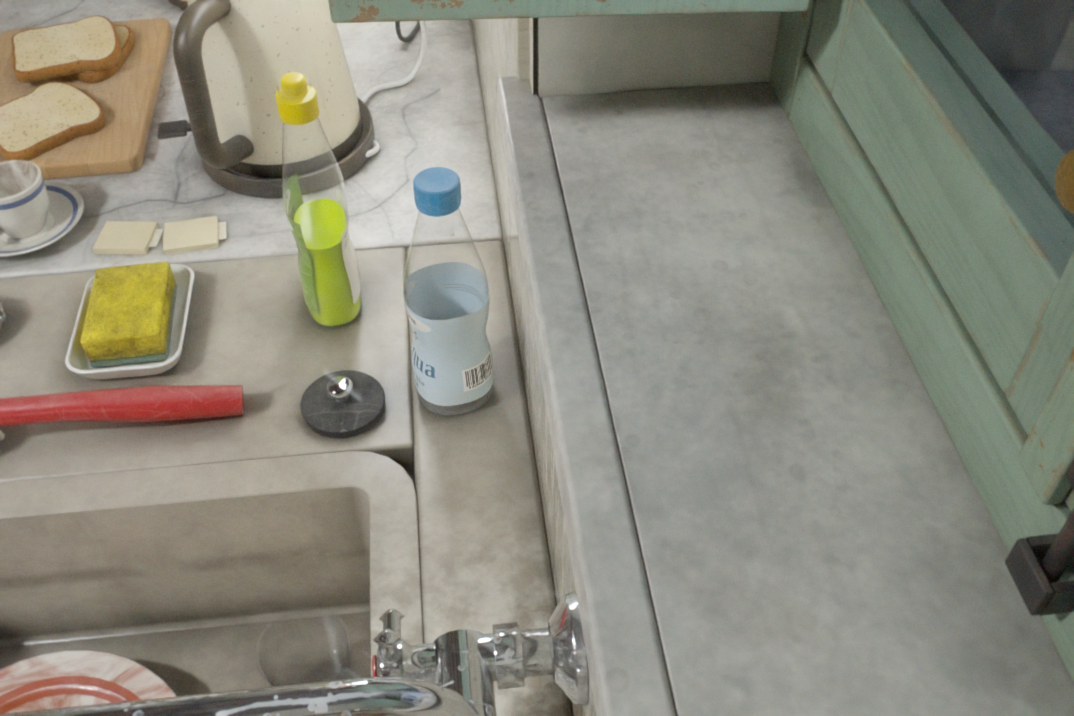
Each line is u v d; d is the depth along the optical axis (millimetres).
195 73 899
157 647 885
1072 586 372
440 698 444
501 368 876
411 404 851
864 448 467
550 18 635
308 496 795
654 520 440
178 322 909
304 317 921
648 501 447
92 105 1107
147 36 1235
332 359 885
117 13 1313
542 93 671
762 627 405
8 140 1063
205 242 985
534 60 681
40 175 972
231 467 804
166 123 1064
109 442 823
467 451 814
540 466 769
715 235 572
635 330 520
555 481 653
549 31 641
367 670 870
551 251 563
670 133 640
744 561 426
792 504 446
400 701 434
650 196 596
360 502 805
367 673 868
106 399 805
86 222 1017
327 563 860
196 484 793
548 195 598
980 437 441
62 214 1012
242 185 1034
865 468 459
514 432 827
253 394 857
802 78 617
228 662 875
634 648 399
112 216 1023
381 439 823
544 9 538
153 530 804
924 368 489
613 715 381
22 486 793
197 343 899
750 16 648
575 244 568
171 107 1159
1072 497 380
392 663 560
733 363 504
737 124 647
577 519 442
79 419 807
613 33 646
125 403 807
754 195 597
